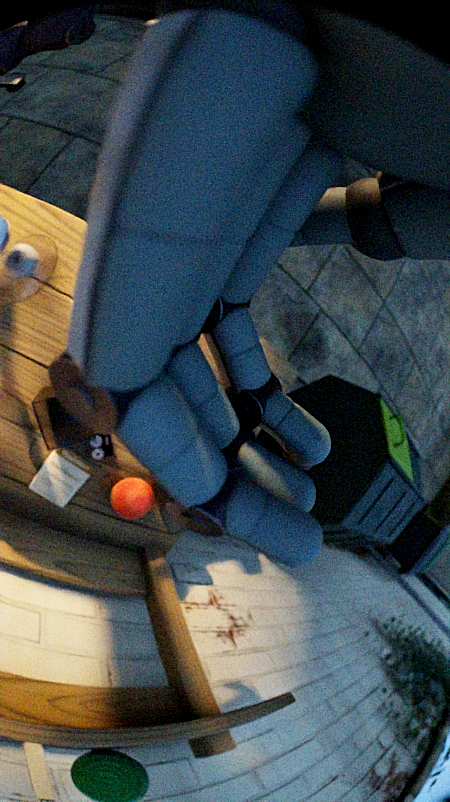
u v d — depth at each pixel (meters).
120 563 0.544
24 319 0.349
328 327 1.519
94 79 0.479
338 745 0.285
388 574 1.799
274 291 1.331
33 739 0.085
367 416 0.688
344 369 1.690
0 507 0.458
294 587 0.952
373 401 0.687
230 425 0.067
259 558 1.035
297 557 0.052
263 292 1.318
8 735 0.075
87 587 0.499
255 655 0.540
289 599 0.858
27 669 0.261
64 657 0.324
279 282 1.316
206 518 0.053
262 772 0.209
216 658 0.487
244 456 0.069
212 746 0.213
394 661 0.687
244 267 0.053
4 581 0.380
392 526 0.802
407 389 2.018
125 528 0.570
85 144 0.726
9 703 0.164
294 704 0.412
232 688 0.418
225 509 0.054
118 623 0.461
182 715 0.276
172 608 0.472
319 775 0.193
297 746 0.285
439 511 3.315
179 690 0.317
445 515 3.195
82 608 0.442
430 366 2.027
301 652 0.611
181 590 0.653
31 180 0.739
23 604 0.369
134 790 0.079
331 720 0.371
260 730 0.322
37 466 0.453
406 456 0.727
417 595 1.303
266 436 0.928
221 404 0.065
